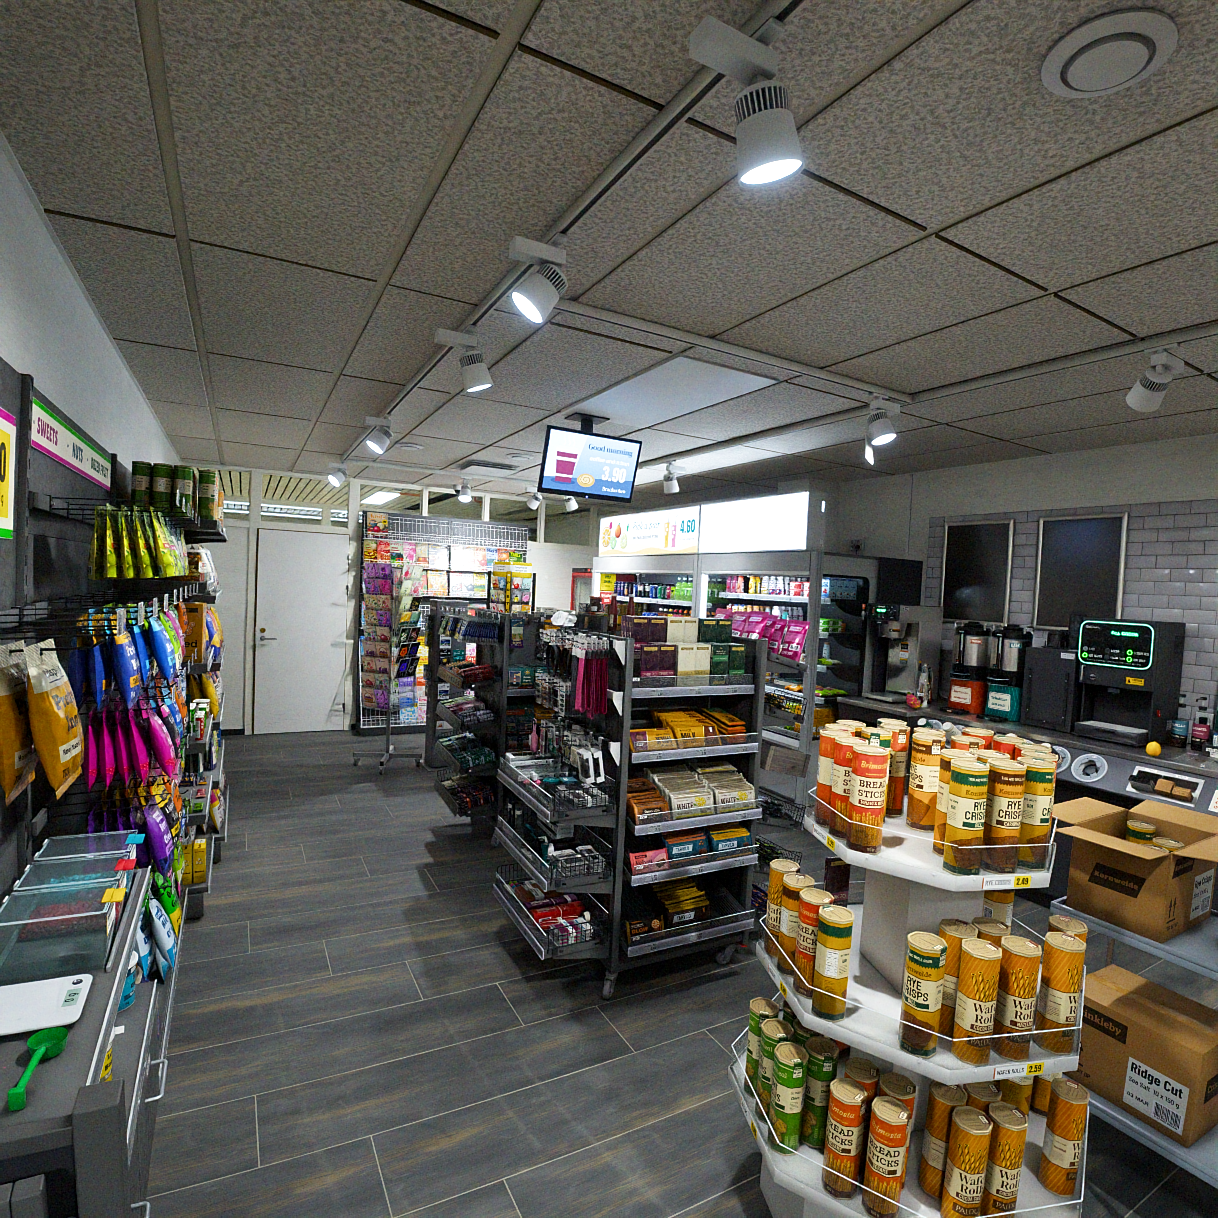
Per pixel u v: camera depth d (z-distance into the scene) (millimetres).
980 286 2054
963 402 3279
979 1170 1318
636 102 1340
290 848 3982
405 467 6037
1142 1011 1893
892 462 4843
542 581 8119
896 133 1386
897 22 1097
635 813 2646
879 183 1567
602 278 2187
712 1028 2521
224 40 1198
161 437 4866
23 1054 1091
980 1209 1340
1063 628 4166
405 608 5696
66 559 2154
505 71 1269
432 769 5814
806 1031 1638
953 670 4389
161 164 1601
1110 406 3168
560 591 8239
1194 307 2059
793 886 1638
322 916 3206
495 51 1233
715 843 2843
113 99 1357
